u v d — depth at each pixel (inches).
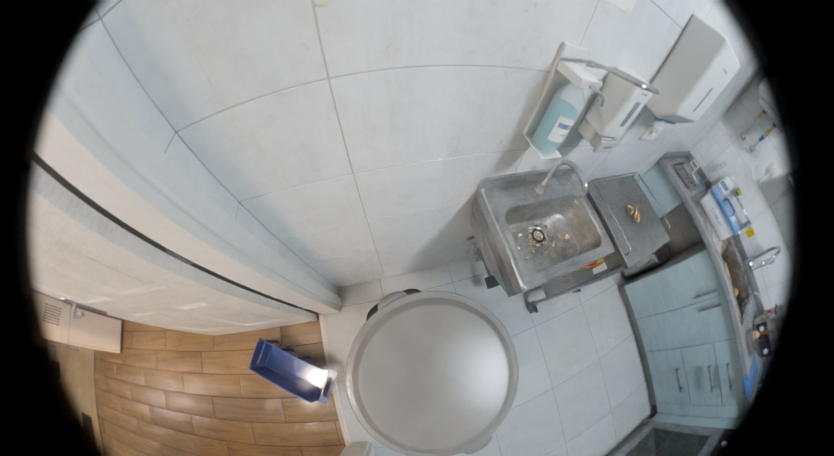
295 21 8.61
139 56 5.42
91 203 10.03
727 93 14.69
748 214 19.38
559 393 42.36
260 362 42.42
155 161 8.59
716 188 24.45
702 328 24.44
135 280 12.84
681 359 28.70
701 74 8.70
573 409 39.77
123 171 6.44
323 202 23.90
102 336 29.57
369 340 24.41
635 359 43.85
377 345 24.08
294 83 11.95
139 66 5.85
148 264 11.73
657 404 32.29
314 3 8.08
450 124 18.59
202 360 42.23
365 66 12.41
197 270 17.67
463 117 18.14
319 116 14.79
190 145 12.32
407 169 22.70
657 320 38.57
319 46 10.39
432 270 57.89
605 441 33.37
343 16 9.21
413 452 18.85
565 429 37.36
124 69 5.11
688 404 22.22
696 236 37.14
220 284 21.02
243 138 14.00
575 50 12.34
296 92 12.56
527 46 12.57
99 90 3.66
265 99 12.14
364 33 10.44
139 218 8.87
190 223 12.25
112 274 10.53
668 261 42.83
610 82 14.80
